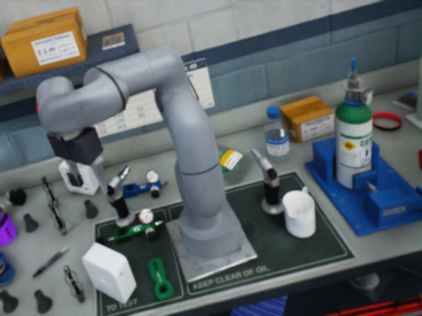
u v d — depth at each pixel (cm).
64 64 104.8
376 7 126.2
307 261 93.1
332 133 126.8
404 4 126.7
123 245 110.0
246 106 135.6
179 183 89.0
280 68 132.8
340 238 95.9
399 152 113.7
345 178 105.0
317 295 145.2
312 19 125.9
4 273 109.9
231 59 129.5
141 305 94.0
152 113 135.1
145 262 103.7
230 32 125.2
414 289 138.9
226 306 91.0
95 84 71.9
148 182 128.6
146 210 110.2
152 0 118.2
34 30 103.0
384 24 129.2
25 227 125.2
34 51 102.6
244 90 135.3
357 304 139.3
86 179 126.4
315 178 112.4
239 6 122.0
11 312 101.1
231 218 98.2
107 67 76.4
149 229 109.3
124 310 94.0
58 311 98.1
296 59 131.9
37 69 105.1
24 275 109.7
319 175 112.6
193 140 72.3
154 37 123.6
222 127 137.5
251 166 123.3
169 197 120.9
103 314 94.5
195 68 129.0
